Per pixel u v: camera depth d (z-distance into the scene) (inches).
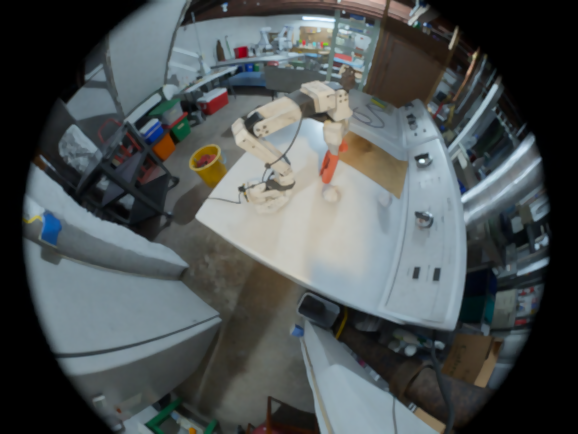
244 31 66.79
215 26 41.10
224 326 41.98
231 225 15.34
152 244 38.82
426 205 12.39
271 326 42.49
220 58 79.24
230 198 16.43
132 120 43.04
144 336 12.83
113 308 11.24
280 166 10.56
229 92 98.78
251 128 7.20
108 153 18.76
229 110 83.70
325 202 16.18
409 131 19.69
